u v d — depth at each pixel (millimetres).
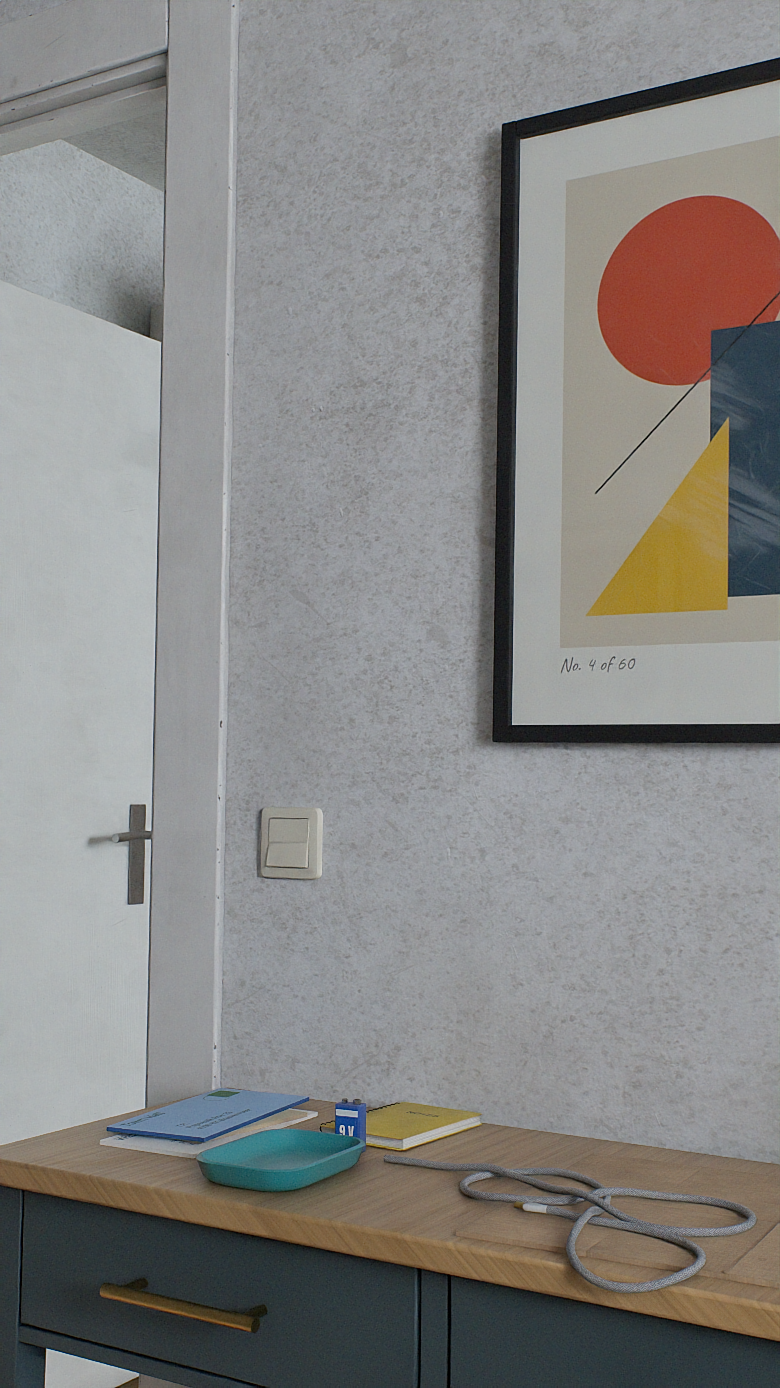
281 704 1780
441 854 1657
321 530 1766
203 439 1846
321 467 1771
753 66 1502
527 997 1593
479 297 1674
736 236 1512
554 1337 1135
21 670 2768
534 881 1597
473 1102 1619
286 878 1762
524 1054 1591
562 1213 1216
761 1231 1194
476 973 1626
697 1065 1494
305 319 1796
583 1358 1122
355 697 1727
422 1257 1177
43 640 2816
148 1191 1320
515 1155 1450
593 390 1583
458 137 1700
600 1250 1138
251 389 1831
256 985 1775
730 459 1501
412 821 1678
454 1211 1254
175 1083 1809
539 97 1650
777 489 1475
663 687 1523
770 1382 1050
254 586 1811
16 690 2756
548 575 1597
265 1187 1299
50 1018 2809
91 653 2923
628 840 1545
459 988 1636
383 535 1721
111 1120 1584
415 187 1726
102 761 2942
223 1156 1377
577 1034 1561
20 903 2752
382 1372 1210
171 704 1847
